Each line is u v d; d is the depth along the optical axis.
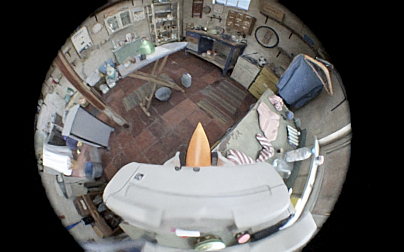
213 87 1.746
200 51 1.795
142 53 0.707
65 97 0.623
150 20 0.996
